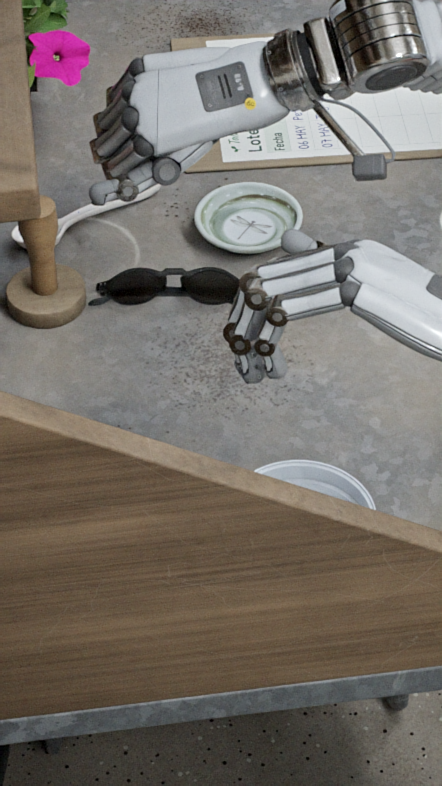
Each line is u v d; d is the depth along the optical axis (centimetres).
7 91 82.9
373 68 121.9
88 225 145.3
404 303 98.9
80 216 143.8
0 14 88.3
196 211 142.8
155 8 171.6
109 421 127.6
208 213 144.1
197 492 94.3
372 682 110.5
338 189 148.7
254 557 99.2
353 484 111.8
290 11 170.8
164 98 125.4
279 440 125.9
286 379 130.8
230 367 131.9
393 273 100.3
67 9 171.6
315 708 212.3
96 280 139.9
